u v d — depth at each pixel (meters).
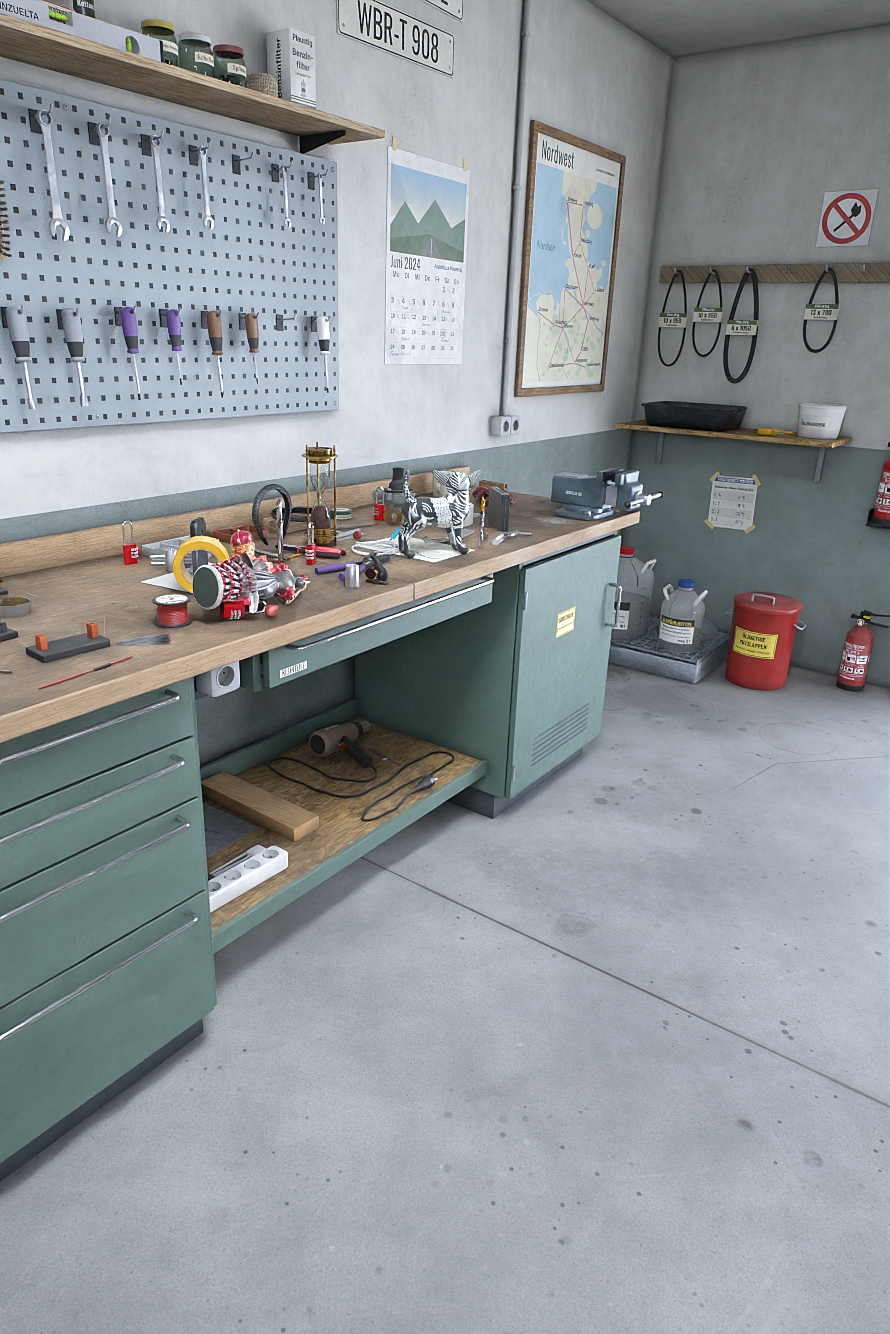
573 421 3.787
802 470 3.875
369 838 2.260
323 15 2.233
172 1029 1.713
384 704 2.878
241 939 2.169
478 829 2.685
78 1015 1.515
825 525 3.880
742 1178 1.590
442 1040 1.879
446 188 2.766
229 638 1.557
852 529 3.819
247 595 1.641
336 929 2.216
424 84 2.582
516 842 2.622
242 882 2.007
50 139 1.707
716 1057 1.858
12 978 1.390
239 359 2.243
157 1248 1.437
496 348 3.194
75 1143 1.616
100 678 1.363
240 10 2.041
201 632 1.583
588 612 2.811
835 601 3.941
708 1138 1.668
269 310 2.283
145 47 1.736
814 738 3.382
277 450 2.455
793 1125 1.702
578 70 3.199
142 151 1.900
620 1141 1.656
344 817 2.352
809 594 4.000
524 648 2.518
